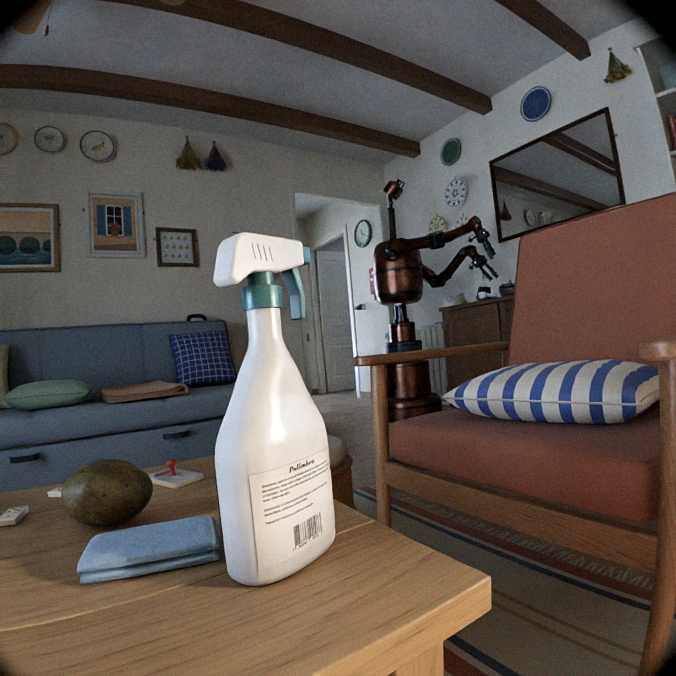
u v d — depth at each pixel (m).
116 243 2.802
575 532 0.573
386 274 3.021
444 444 0.800
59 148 2.589
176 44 2.161
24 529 0.405
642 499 0.494
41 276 2.550
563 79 2.463
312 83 2.695
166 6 1.751
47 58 2.041
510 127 2.866
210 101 2.647
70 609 0.258
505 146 2.924
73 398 1.976
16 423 1.713
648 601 0.750
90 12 1.780
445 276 3.043
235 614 0.253
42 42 1.896
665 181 2.041
